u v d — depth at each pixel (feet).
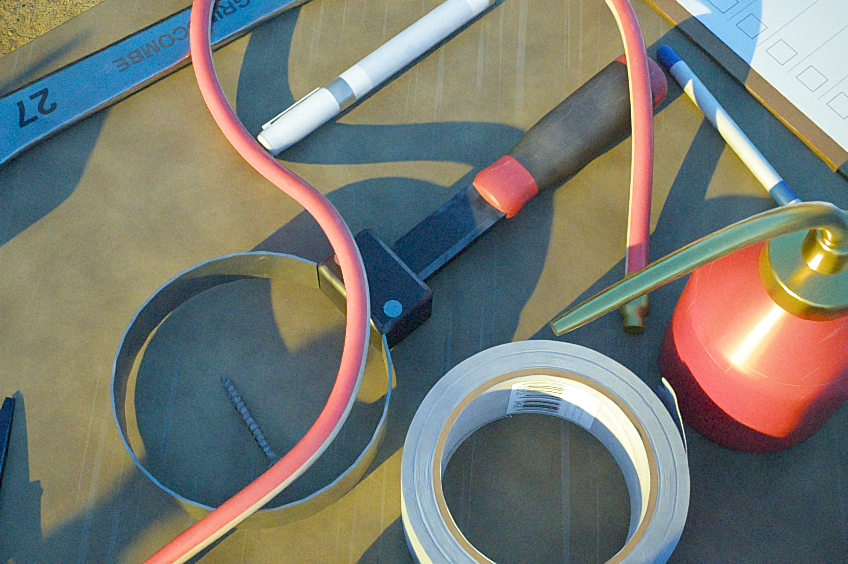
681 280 1.843
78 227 1.869
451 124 1.954
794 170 1.926
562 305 1.824
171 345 1.790
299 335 1.799
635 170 1.840
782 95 1.972
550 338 1.801
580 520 1.688
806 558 1.670
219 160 1.921
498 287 1.835
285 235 1.867
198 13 1.952
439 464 1.566
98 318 1.807
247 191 1.899
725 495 1.706
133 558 1.660
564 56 2.011
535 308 1.821
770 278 1.459
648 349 1.796
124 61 1.955
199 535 1.570
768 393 1.531
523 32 2.030
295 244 1.861
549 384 1.646
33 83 1.940
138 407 1.750
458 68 1.999
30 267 1.840
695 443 1.737
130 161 1.919
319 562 1.660
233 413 1.747
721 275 1.553
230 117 1.911
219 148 1.930
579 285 1.838
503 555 1.667
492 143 1.940
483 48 2.016
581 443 1.735
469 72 1.996
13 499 1.692
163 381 1.766
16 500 1.691
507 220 1.883
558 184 1.910
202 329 1.801
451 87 1.983
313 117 1.907
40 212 1.879
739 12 2.037
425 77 1.991
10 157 1.892
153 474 1.709
